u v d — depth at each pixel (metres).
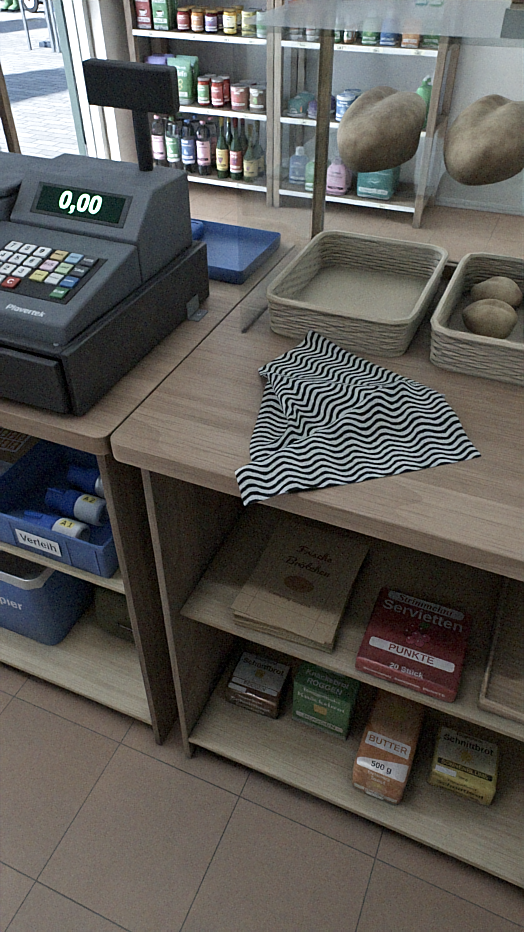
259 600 1.208
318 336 1.110
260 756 1.437
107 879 1.351
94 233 1.032
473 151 0.920
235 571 1.301
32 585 1.481
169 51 4.255
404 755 1.330
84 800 1.465
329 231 1.305
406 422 0.934
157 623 1.348
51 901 1.324
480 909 1.310
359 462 0.887
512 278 1.226
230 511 1.349
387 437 0.924
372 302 1.222
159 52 4.301
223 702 1.532
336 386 0.980
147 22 3.854
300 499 0.844
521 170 1.020
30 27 9.202
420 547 0.811
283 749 1.448
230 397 1.005
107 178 1.055
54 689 1.666
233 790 1.478
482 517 0.811
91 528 1.386
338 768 1.417
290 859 1.375
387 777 1.304
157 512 1.039
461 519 0.809
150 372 1.058
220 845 1.395
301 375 1.044
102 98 1.033
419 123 1.001
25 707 1.630
